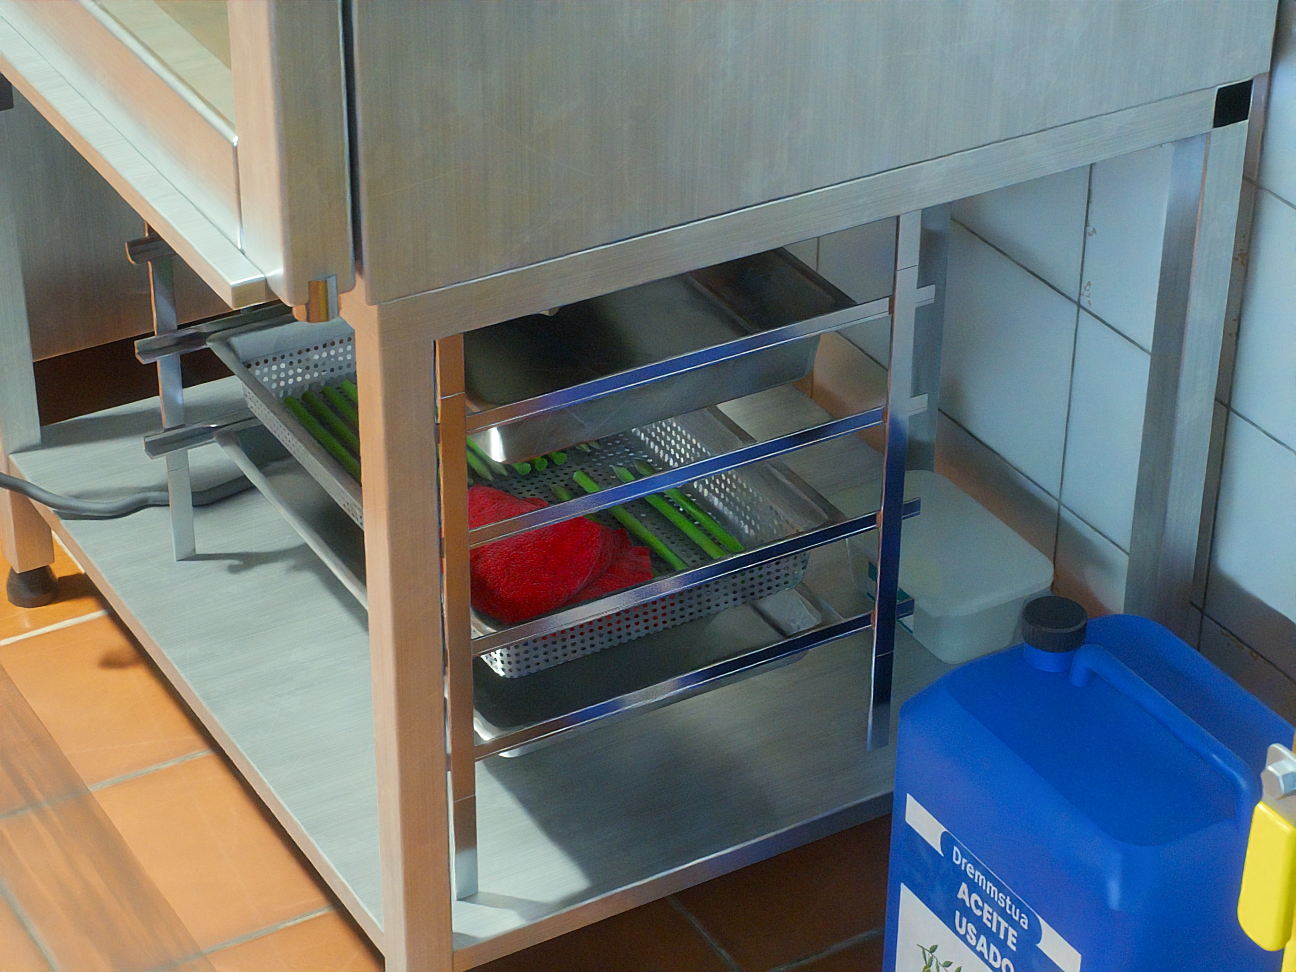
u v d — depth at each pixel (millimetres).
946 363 2897
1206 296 2384
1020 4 2137
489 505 2439
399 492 2062
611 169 2020
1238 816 2137
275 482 2694
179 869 2655
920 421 2757
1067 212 2661
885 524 2400
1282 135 2383
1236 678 2626
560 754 2509
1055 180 2664
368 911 2339
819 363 3107
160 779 2763
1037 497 2821
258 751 2509
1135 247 2588
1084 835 2136
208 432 2695
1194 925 2140
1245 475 2539
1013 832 2189
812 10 2045
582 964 2554
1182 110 2275
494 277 2019
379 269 1962
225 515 2813
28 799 2734
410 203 1950
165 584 2716
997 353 2816
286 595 2703
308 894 2628
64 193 3027
